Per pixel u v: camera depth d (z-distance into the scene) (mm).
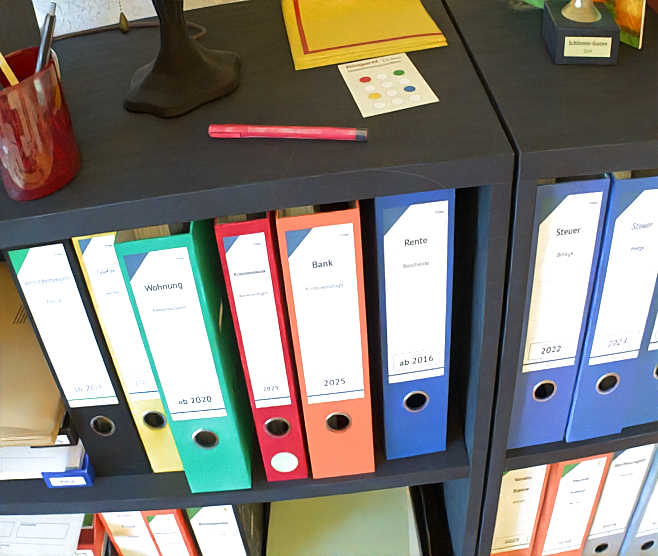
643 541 930
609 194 588
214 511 823
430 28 720
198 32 793
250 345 657
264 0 847
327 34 729
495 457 758
